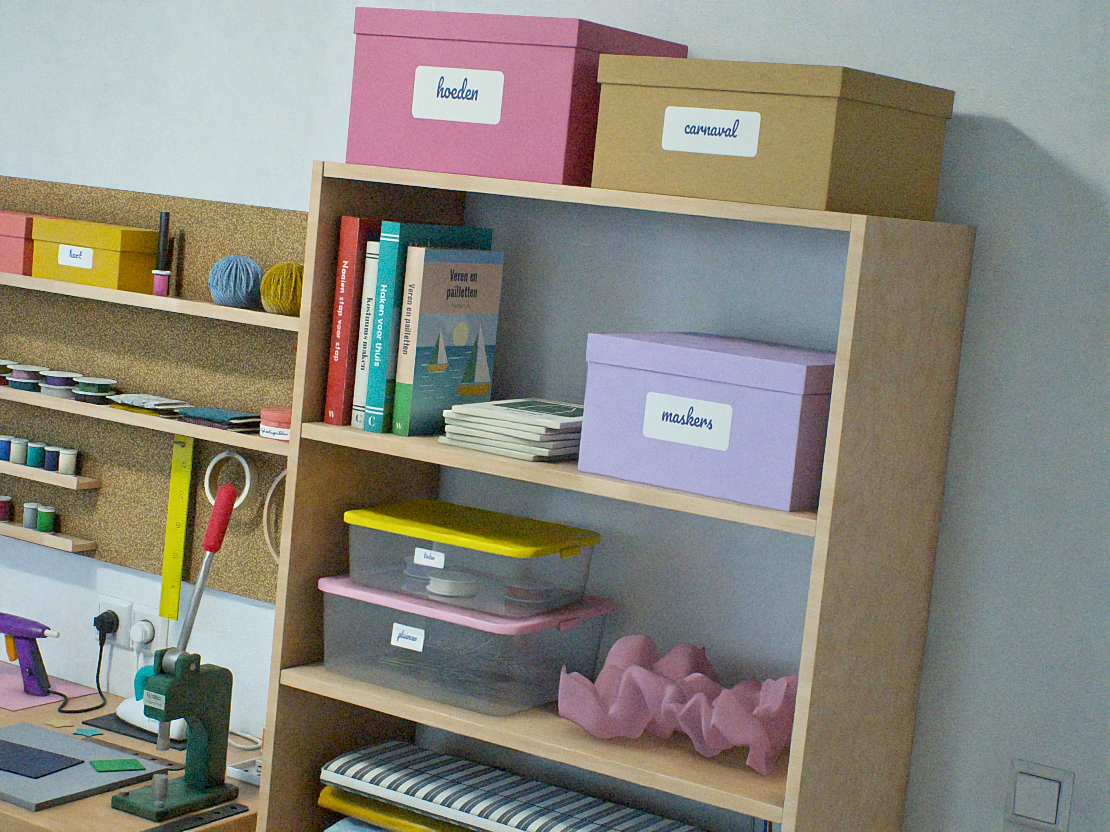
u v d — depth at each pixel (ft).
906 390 7.913
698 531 9.033
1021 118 8.197
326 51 10.117
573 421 8.402
